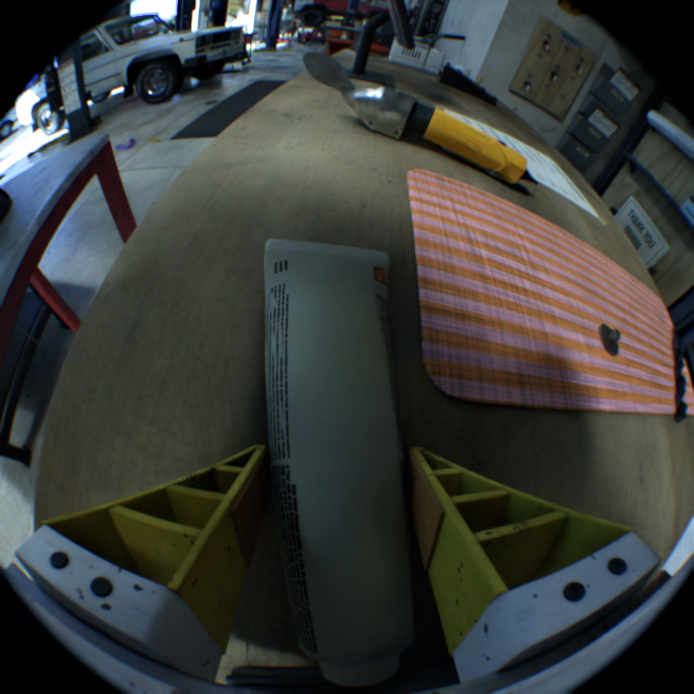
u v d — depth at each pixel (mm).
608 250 276
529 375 142
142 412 101
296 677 55
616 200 1110
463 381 132
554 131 1119
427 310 147
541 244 211
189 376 112
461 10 967
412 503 83
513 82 928
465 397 128
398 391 127
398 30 301
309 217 168
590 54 521
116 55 1437
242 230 154
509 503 60
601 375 156
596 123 878
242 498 63
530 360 147
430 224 183
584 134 1001
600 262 240
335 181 192
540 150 446
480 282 166
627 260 293
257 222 159
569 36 491
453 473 75
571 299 185
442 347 139
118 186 336
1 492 505
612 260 265
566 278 197
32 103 1250
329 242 160
